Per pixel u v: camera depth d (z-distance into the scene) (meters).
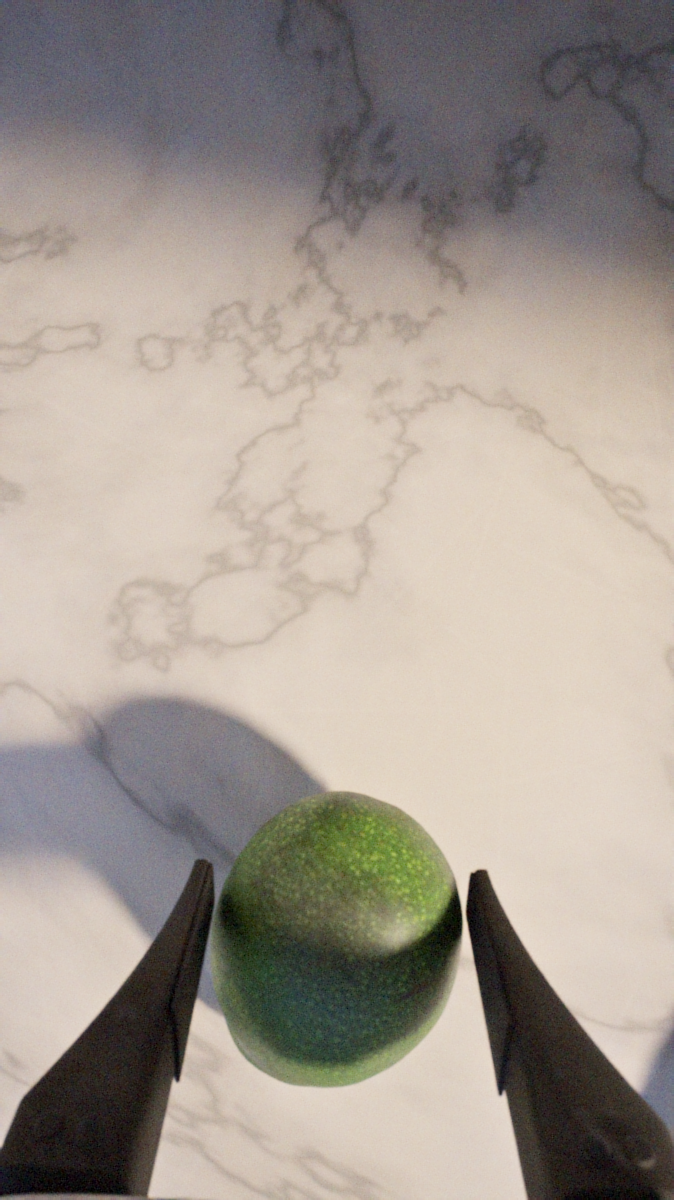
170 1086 0.149
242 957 0.177
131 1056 0.136
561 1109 0.128
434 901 0.174
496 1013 0.156
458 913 0.183
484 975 0.168
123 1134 0.124
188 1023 0.161
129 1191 0.120
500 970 0.159
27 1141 0.122
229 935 0.182
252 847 0.190
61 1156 0.120
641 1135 0.124
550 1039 0.141
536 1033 0.143
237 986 0.179
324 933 0.167
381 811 0.187
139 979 0.153
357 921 0.166
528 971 0.157
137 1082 0.132
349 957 0.166
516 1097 0.142
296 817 0.186
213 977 0.192
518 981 0.154
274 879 0.175
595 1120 0.126
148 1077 0.134
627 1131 0.125
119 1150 0.122
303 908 0.169
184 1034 0.157
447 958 0.175
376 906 0.167
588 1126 0.125
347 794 0.193
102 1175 0.119
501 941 0.165
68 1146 0.121
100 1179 0.119
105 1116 0.126
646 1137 0.124
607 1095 0.131
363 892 0.168
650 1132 0.125
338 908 0.167
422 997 0.171
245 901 0.180
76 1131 0.123
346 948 0.166
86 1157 0.120
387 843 0.177
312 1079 0.182
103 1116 0.125
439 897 0.176
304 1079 0.184
